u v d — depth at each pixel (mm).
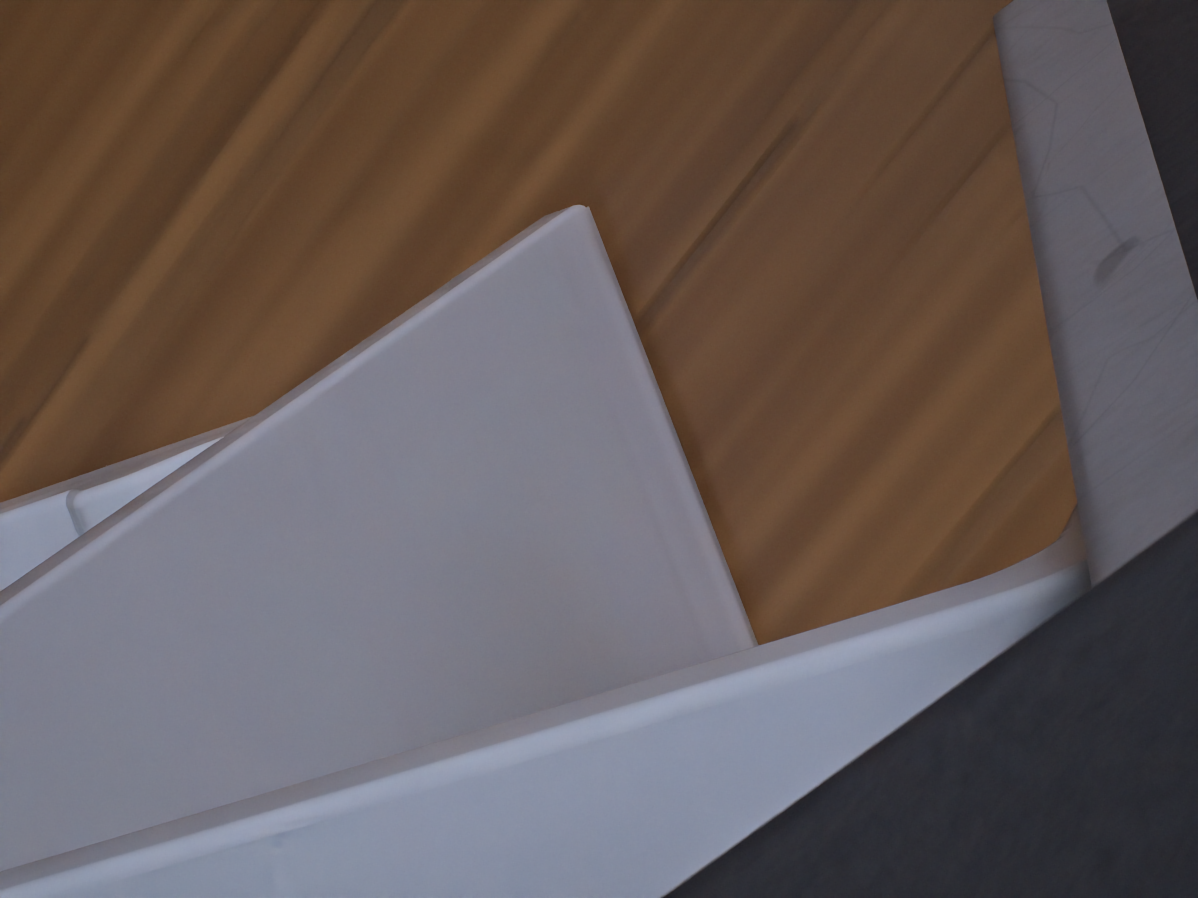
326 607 134
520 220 178
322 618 133
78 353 187
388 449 144
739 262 176
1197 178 67
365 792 69
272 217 182
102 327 186
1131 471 57
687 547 174
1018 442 175
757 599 180
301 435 137
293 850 69
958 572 177
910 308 174
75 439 188
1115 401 60
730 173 175
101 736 115
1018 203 172
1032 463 175
